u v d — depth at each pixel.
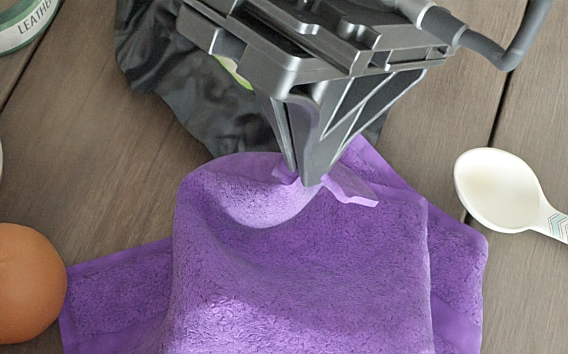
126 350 0.482
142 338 0.484
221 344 0.421
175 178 0.530
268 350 0.424
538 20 0.301
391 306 0.453
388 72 0.358
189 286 0.426
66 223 0.519
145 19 0.537
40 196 0.525
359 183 0.450
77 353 0.484
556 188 0.526
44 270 0.460
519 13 0.577
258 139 0.527
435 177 0.529
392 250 0.488
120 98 0.552
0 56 0.562
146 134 0.542
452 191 0.526
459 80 0.556
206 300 0.418
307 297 0.445
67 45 0.568
